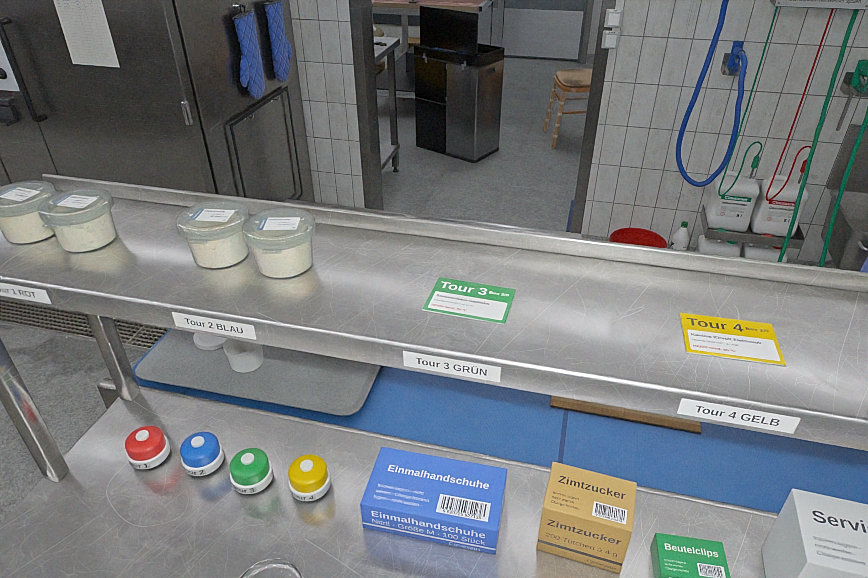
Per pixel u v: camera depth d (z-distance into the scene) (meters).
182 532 1.013
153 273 0.807
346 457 1.136
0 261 0.835
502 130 4.963
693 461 1.171
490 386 1.342
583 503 0.923
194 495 1.071
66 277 0.801
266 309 0.741
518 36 6.598
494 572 0.951
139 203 0.972
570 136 4.844
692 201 3.113
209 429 1.195
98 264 0.826
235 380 1.360
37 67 2.477
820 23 2.555
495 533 0.943
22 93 2.492
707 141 2.932
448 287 0.772
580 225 3.340
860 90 2.532
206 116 2.520
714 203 2.927
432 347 0.681
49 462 1.068
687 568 0.911
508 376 0.671
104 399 1.367
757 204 2.938
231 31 2.605
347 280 0.790
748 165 2.945
